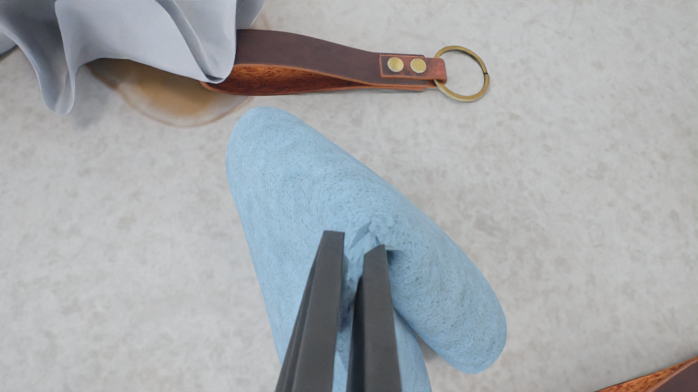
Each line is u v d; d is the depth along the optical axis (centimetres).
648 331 19.5
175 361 17.6
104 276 18.3
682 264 20.6
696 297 20.2
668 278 20.4
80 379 17.1
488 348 14.6
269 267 14.6
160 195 19.5
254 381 17.6
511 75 23.0
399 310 12.0
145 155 20.0
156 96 20.9
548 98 22.8
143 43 17.4
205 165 20.1
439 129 21.7
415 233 10.0
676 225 21.2
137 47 17.8
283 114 15.6
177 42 16.3
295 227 11.8
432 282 11.0
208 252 19.0
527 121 22.2
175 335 17.9
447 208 20.5
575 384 18.6
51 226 18.7
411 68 21.2
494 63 23.1
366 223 8.8
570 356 18.9
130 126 20.4
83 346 17.4
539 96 22.7
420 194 20.6
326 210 10.1
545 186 21.2
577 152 21.9
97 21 16.9
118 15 16.1
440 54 22.3
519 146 21.8
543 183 21.3
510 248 20.2
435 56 22.2
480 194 20.8
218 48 18.5
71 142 19.9
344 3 23.5
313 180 11.2
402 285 10.6
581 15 24.6
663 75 23.8
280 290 14.2
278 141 13.6
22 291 17.9
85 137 20.0
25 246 18.4
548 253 20.2
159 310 18.1
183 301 18.3
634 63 23.9
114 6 15.6
